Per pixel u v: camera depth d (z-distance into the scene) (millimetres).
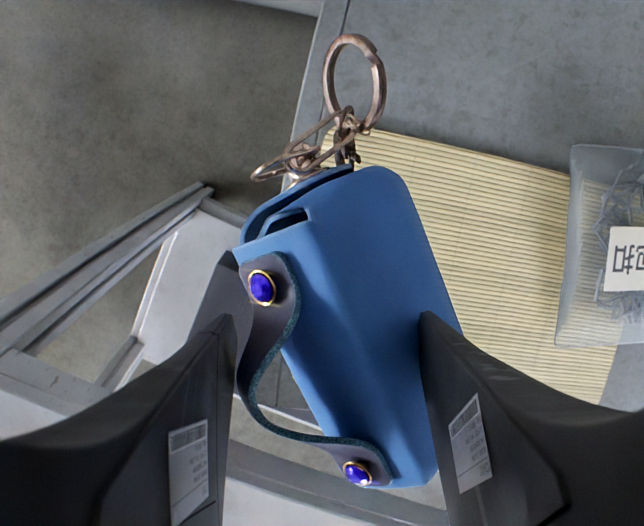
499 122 355
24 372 308
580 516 68
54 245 979
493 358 114
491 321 404
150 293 972
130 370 914
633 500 56
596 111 372
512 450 87
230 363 131
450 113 343
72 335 1058
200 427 100
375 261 141
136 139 968
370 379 140
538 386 101
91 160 948
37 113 876
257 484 370
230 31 953
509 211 377
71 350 1069
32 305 379
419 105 335
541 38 341
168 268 958
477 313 398
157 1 880
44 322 369
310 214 126
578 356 439
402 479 155
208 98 990
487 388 100
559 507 72
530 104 357
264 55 995
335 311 132
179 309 993
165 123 978
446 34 323
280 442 1326
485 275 389
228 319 129
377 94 137
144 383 85
